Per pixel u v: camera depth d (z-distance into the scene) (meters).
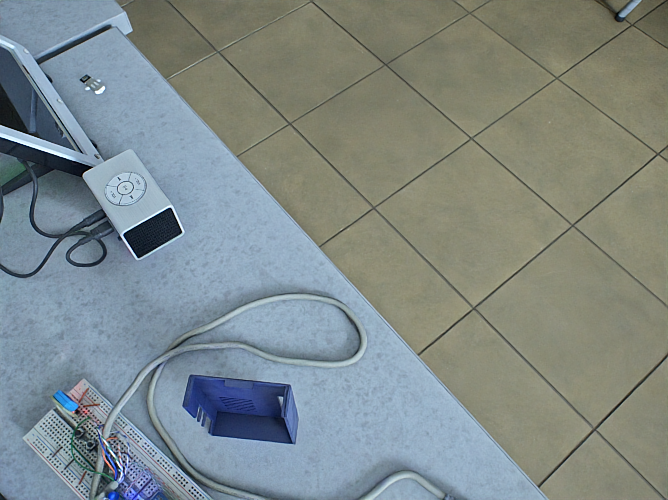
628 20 1.687
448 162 1.444
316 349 0.446
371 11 1.698
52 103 0.526
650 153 1.461
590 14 1.698
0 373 0.436
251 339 0.450
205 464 0.407
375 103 1.533
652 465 1.111
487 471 0.406
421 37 1.649
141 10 1.694
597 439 1.133
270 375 0.437
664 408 1.162
